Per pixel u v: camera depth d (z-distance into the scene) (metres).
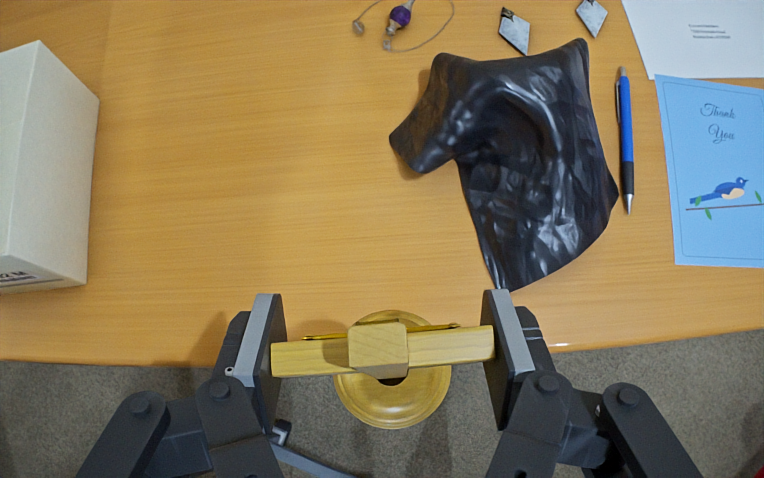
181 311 0.416
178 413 0.119
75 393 1.159
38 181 0.370
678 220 0.406
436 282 0.409
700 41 0.451
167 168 0.451
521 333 0.137
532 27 0.465
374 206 0.428
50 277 0.393
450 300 0.405
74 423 1.139
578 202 0.375
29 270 0.367
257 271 0.421
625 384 0.117
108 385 1.160
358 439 1.097
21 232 0.344
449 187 0.428
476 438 1.081
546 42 0.459
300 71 0.467
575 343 0.389
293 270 0.419
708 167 0.416
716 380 1.066
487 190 0.410
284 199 0.435
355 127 0.448
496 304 0.148
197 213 0.438
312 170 0.440
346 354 0.139
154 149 0.457
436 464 1.072
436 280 0.409
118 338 0.414
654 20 0.459
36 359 0.415
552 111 0.358
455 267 0.411
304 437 1.105
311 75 0.465
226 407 0.114
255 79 0.468
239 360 0.130
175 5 0.502
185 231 0.434
